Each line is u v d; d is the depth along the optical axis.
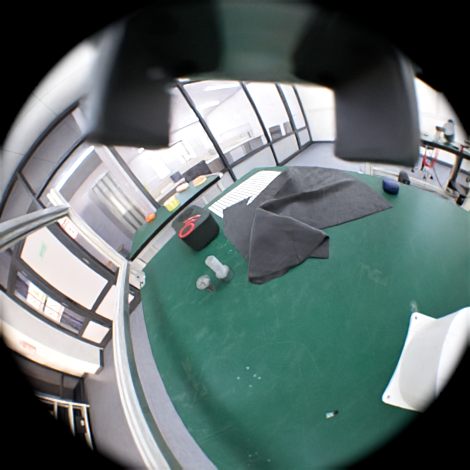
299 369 0.109
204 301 0.251
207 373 0.146
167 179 2.515
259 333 0.169
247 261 0.272
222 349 0.171
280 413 0.070
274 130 2.235
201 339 0.195
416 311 0.056
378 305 0.105
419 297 0.061
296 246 0.227
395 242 0.131
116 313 0.193
